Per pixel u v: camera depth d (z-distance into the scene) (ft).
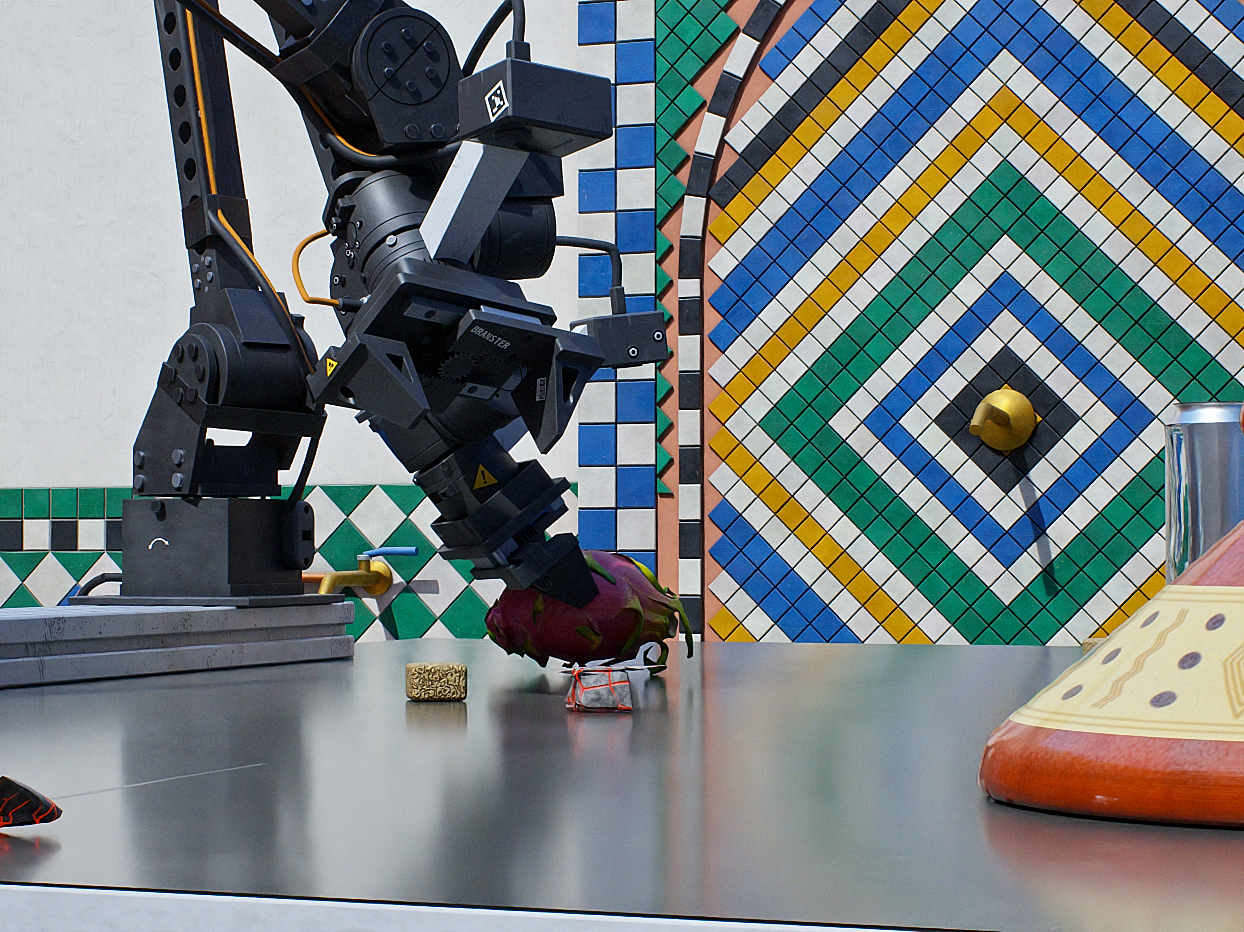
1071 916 1.948
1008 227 11.968
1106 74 11.828
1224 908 1.990
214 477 6.038
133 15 13.914
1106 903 2.018
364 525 13.342
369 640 13.316
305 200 13.527
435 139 4.826
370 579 13.162
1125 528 11.749
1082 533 11.834
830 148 12.277
